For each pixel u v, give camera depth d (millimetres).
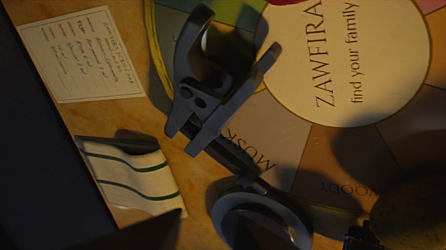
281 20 332
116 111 482
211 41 371
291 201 444
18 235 1795
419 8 285
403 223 320
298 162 409
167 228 92
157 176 491
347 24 312
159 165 482
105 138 520
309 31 328
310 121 376
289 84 363
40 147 1890
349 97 346
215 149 415
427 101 320
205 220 530
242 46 361
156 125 466
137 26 398
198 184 494
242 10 342
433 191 315
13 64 1763
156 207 523
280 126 393
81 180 2112
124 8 392
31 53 485
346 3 304
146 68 424
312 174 410
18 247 1796
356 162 380
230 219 468
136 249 76
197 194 506
